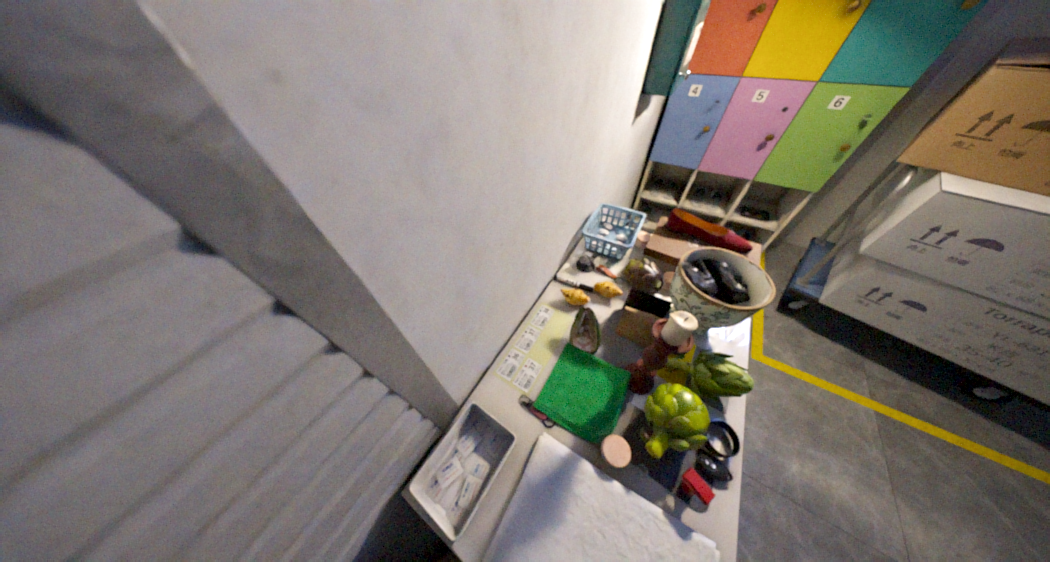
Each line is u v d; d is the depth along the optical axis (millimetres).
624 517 474
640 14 697
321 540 385
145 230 150
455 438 578
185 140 149
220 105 155
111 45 122
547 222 690
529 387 649
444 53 269
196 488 221
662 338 483
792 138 1309
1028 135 844
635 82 895
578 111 595
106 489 176
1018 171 883
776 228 1617
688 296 621
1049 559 889
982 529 943
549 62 430
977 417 1174
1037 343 956
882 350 1398
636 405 609
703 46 1273
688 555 439
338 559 445
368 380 346
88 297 145
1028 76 805
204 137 155
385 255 301
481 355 648
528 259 674
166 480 203
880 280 1164
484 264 496
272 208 193
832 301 1331
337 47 196
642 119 1220
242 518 266
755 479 1067
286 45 173
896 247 1074
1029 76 804
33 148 117
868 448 1117
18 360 132
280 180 191
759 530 969
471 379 652
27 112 115
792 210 1531
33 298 130
